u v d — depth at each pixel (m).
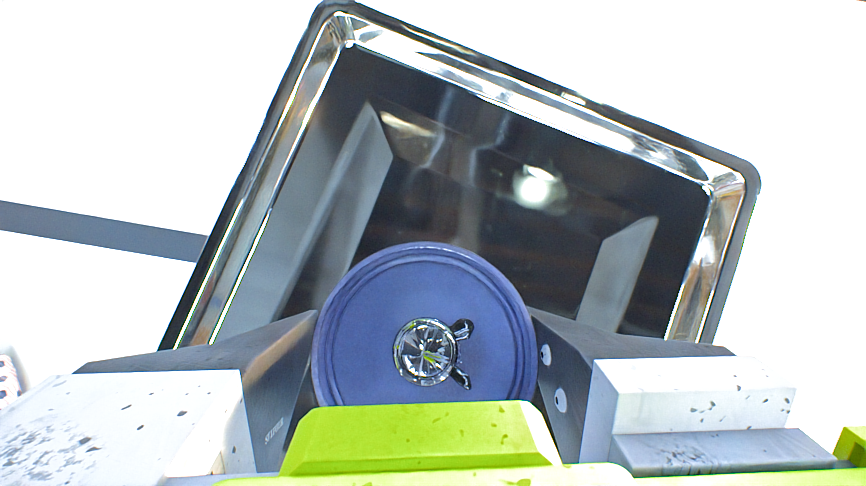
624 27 0.252
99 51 0.234
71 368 0.219
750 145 0.250
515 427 0.050
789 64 0.256
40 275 0.222
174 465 0.060
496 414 0.053
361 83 0.240
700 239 0.240
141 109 0.233
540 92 0.227
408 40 0.227
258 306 0.226
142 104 0.233
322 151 0.235
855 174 0.251
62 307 0.221
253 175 0.215
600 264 0.235
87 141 0.230
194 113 0.234
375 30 0.229
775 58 0.256
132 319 0.223
